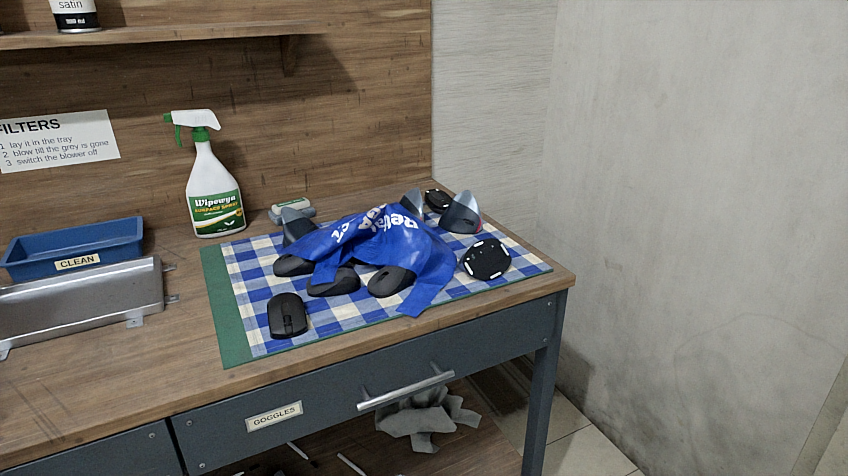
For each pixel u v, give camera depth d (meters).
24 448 0.626
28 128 0.993
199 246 1.097
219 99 1.127
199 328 0.836
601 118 1.383
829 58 0.882
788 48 0.936
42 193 1.049
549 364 1.080
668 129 1.202
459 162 1.510
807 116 0.931
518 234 1.743
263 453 1.345
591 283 1.563
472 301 0.897
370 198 1.328
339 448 1.357
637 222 1.347
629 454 1.573
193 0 1.030
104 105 1.035
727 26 1.027
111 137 1.063
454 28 1.329
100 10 0.969
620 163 1.357
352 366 0.813
